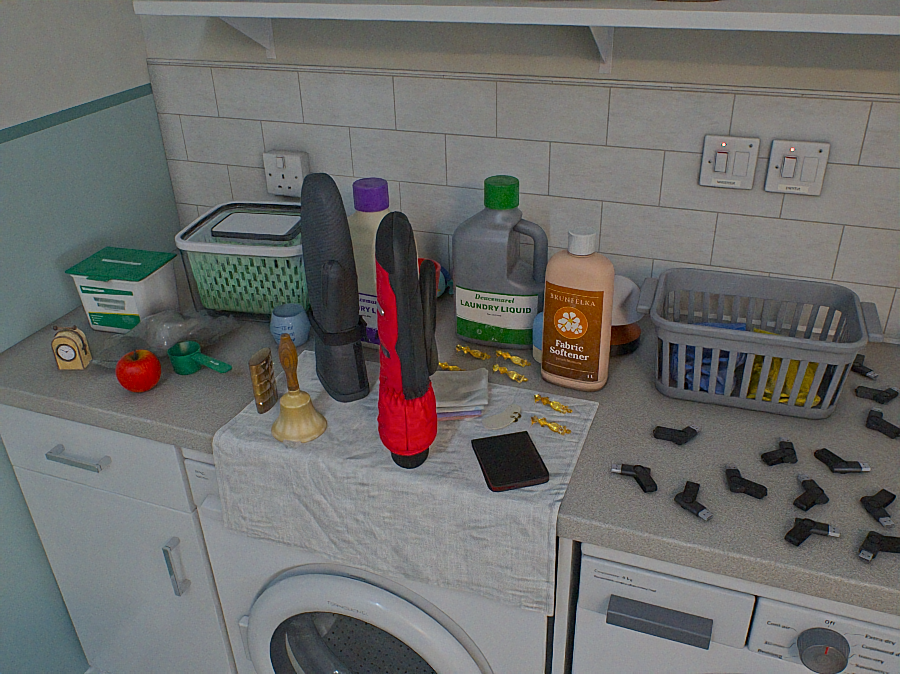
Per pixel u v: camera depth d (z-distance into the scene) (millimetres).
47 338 1448
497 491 1040
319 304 1177
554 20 1086
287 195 1620
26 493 1472
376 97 1484
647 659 1100
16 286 1418
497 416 1187
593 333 1190
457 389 1231
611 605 1044
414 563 1132
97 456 1334
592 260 1153
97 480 1368
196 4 1267
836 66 1201
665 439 1134
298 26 1482
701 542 956
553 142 1404
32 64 1377
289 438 1145
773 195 1314
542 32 1331
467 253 1302
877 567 913
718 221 1367
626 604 1043
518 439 1119
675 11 1027
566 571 1077
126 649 1622
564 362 1233
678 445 1122
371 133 1523
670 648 1074
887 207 1260
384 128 1508
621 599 1049
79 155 1505
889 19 948
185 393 1274
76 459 1315
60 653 1659
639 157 1363
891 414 1173
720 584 986
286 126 1582
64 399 1268
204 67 1584
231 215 1529
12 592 1515
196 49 1583
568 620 1137
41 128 1415
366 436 1159
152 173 1698
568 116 1373
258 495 1183
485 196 1272
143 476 1315
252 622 1326
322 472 1115
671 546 964
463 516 1057
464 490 1047
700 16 1019
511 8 1098
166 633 1533
